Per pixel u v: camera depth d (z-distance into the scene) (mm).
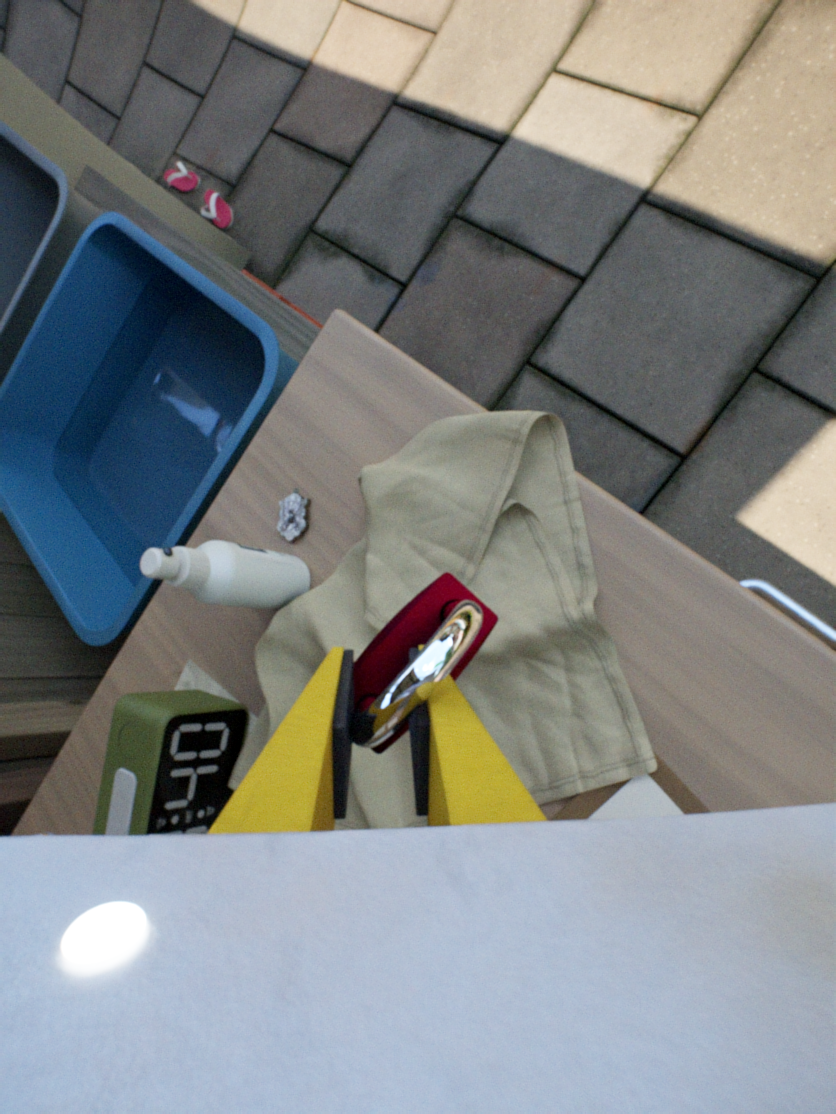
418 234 1524
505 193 1424
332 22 1770
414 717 111
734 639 316
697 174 1222
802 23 1174
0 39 2594
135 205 1187
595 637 338
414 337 1489
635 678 336
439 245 1490
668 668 329
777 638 307
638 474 1204
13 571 1012
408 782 389
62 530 871
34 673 852
